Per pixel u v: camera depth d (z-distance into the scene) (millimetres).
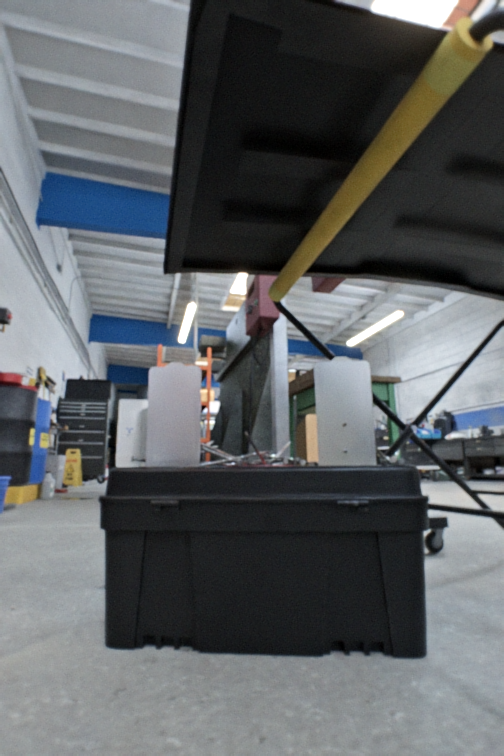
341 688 556
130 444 15013
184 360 16578
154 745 441
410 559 665
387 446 7898
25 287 5558
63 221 5962
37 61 4462
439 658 638
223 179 819
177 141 700
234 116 674
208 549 697
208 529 696
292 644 658
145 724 478
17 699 527
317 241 924
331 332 12308
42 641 711
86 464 7779
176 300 10704
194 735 458
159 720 486
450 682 564
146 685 567
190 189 811
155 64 4461
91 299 10755
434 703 514
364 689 552
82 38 4082
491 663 615
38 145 5573
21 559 1357
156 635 688
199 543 700
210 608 679
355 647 669
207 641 670
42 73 4538
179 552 709
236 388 5353
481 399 8657
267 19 501
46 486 3925
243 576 684
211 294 9397
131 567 703
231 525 693
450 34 498
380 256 1189
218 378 6285
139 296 10469
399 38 526
